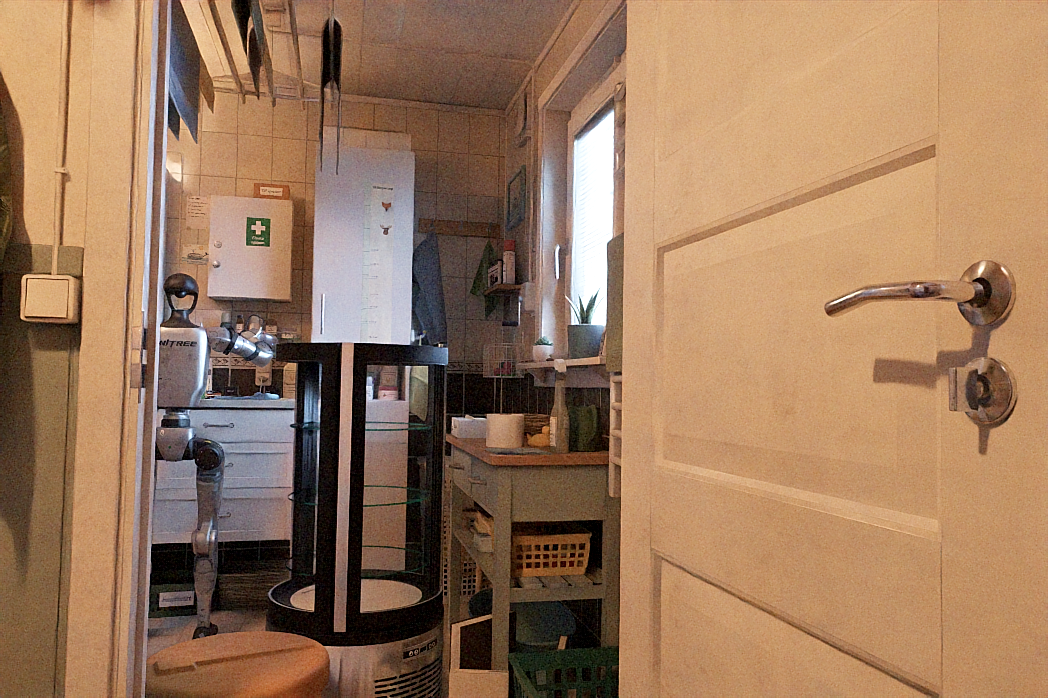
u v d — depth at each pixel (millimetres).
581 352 2427
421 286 3655
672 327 1144
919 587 669
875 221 740
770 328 902
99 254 1122
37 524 1102
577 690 2041
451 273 3799
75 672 1095
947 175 652
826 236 809
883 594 710
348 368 1963
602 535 2221
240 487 3116
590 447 2266
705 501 1026
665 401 1173
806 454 831
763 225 934
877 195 745
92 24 1145
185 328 2802
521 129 3383
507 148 3859
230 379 3547
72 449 1116
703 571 1027
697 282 1075
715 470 1027
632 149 1294
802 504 829
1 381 1099
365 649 1945
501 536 2116
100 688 1102
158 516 3051
